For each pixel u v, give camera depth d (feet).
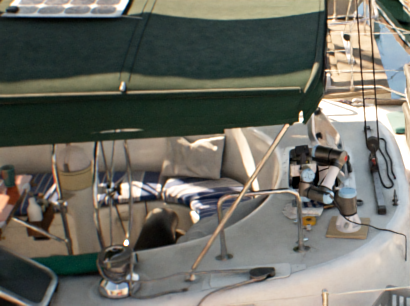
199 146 18.703
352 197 14.222
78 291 12.964
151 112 11.871
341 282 13.627
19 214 17.839
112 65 12.232
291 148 17.359
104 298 12.794
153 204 18.351
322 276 13.447
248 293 13.024
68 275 13.362
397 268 14.539
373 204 15.369
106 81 11.908
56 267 13.228
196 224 15.238
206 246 12.971
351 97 25.841
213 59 12.553
